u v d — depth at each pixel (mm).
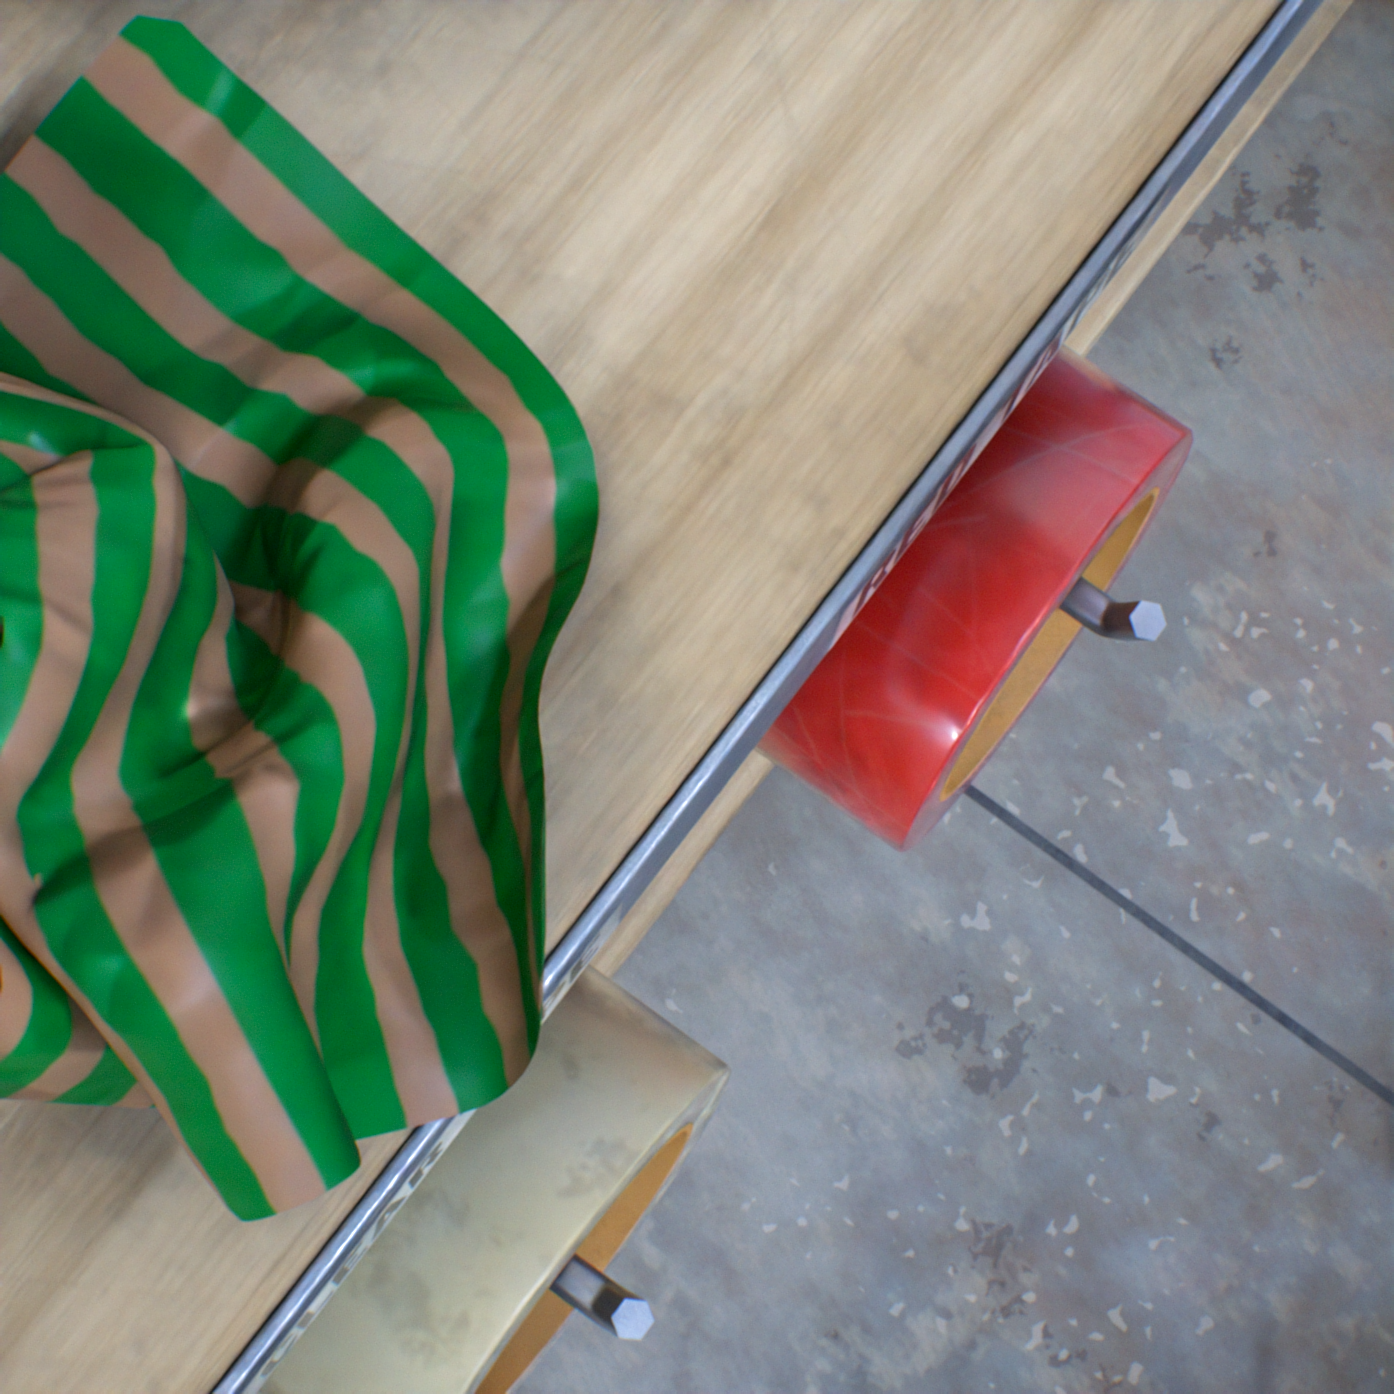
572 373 453
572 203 461
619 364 454
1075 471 511
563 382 452
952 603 506
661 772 437
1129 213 467
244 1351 413
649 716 439
